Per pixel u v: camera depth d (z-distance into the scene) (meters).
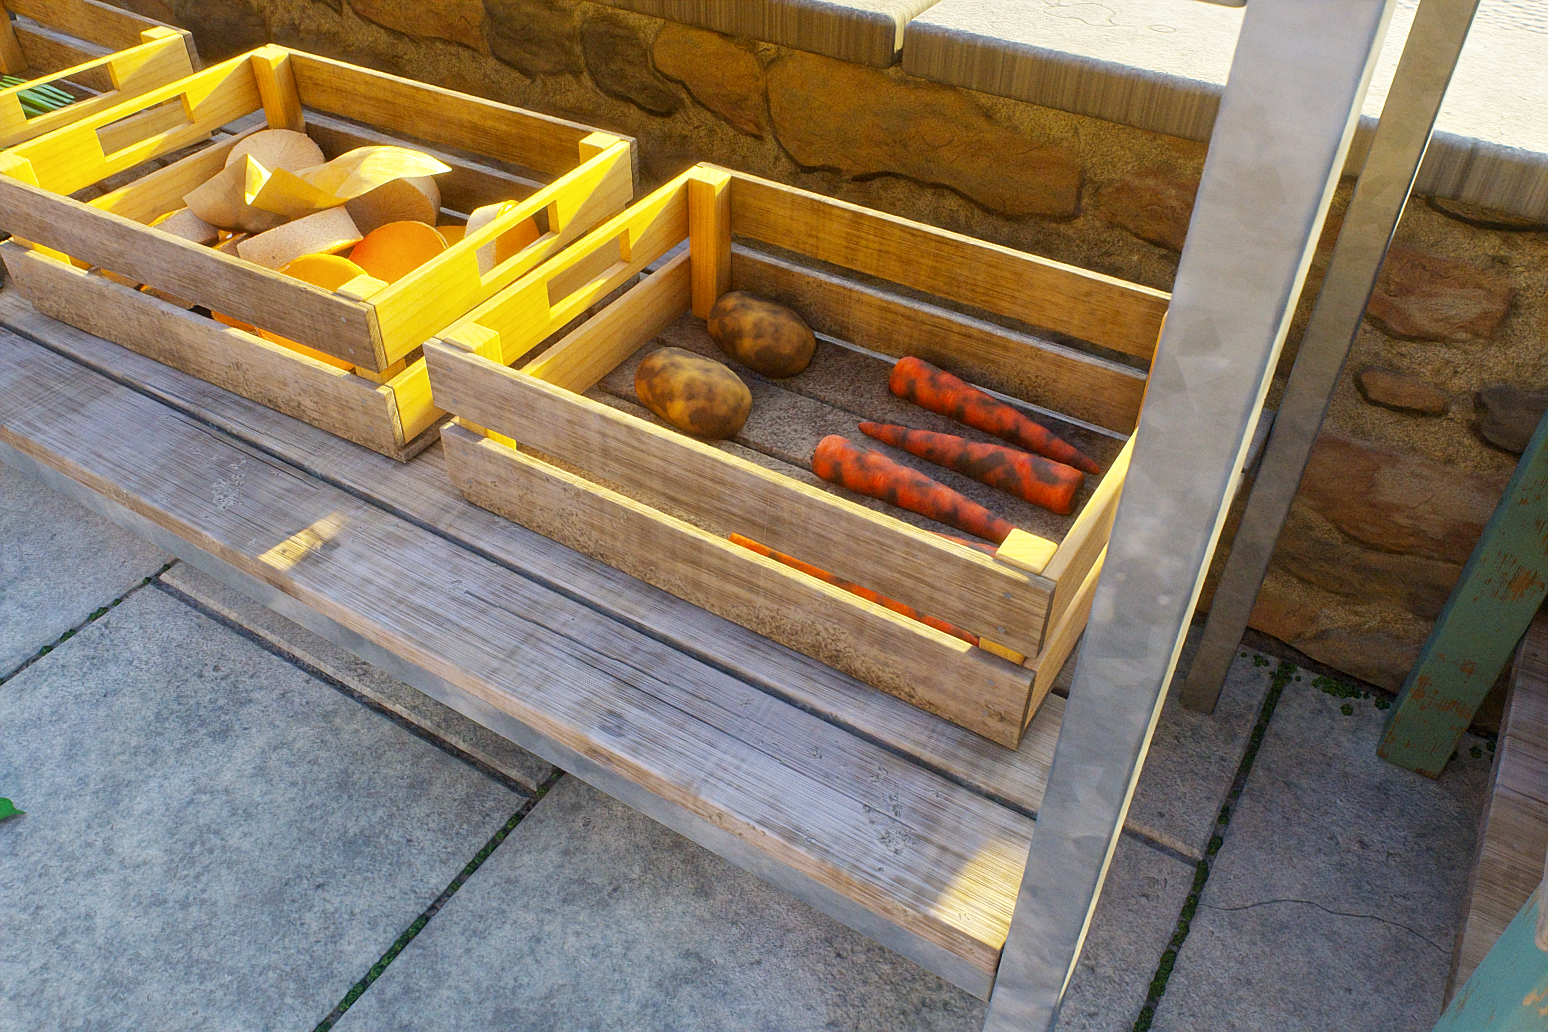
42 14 1.281
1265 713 1.076
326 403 0.841
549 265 0.806
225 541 0.789
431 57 1.320
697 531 0.701
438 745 1.050
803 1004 0.869
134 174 1.165
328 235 0.905
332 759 1.031
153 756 1.031
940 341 0.891
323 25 1.380
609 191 0.950
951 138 1.030
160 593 1.180
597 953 0.898
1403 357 0.940
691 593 0.728
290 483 0.834
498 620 0.737
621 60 1.169
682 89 1.156
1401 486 0.990
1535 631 0.903
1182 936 0.910
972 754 0.663
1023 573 0.585
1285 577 1.107
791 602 0.682
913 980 0.884
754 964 0.892
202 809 0.991
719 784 0.647
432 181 1.023
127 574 1.199
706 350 0.941
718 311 0.901
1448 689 0.964
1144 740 0.446
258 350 0.847
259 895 0.932
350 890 0.936
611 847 0.966
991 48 0.945
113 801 0.996
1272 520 0.930
